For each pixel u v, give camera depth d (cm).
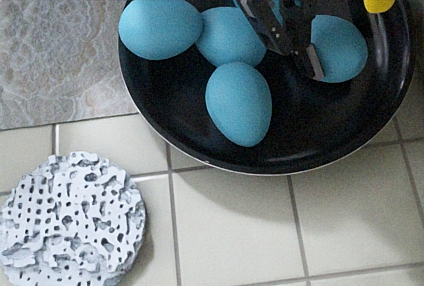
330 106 43.5
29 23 48.5
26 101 45.3
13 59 47.0
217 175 42.0
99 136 43.9
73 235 38.8
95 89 45.4
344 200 40.7
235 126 38.5
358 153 42.2
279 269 38.9
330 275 38.6
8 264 38.4
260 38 37.5
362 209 40.4
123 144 43.5
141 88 43.5
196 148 41.7
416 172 41.3
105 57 46.6
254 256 39.4
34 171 41.7
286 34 37.6
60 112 44.7
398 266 38.6
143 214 39.9
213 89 39.0
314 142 42.3
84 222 39.1
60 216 39.4
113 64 46.3
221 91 38.4
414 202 40.4
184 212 41.0
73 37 47.6
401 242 39.2
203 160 38.3
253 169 38.0
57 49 47.2
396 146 42.3
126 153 43.2
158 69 45.7
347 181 41.3
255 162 41.5
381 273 38.4
